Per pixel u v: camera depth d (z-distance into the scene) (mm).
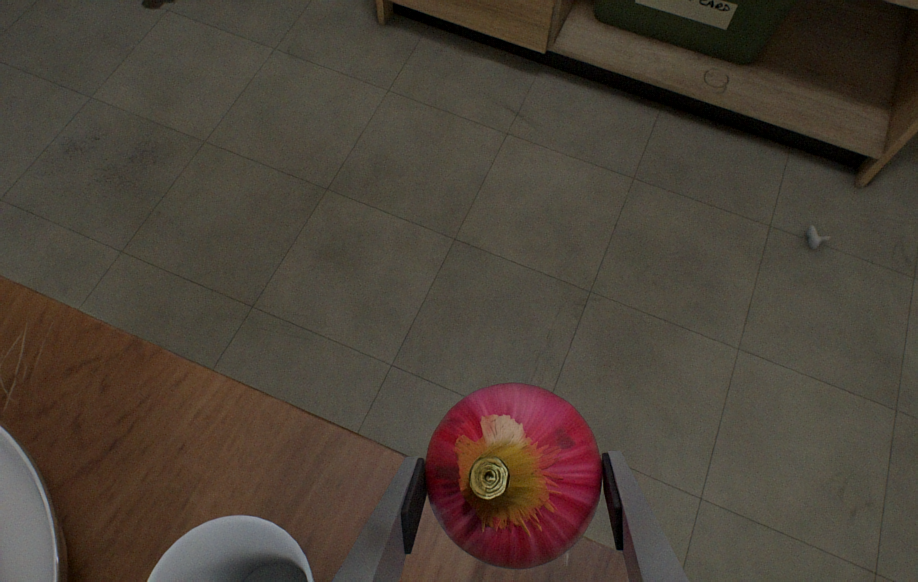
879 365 1346
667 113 1618
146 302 1359
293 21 1715
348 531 477
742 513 1211
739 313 1387
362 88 1625
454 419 220
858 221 1497
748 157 1567
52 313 544
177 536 472
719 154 1568
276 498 486
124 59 1642
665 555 163
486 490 192
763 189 1528
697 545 1185
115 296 1362
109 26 1688
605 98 1634
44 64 1627
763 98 1494
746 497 1224
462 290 1391
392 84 1634
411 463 222
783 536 1195
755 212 1499
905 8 1634
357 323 1351
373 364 1314
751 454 1259
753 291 1411
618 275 1418
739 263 1440
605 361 1331
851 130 1461
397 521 191
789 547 1188
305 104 1598
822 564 1177
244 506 483
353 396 1284
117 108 1575
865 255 1458
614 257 1438
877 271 1441
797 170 1554
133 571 462
